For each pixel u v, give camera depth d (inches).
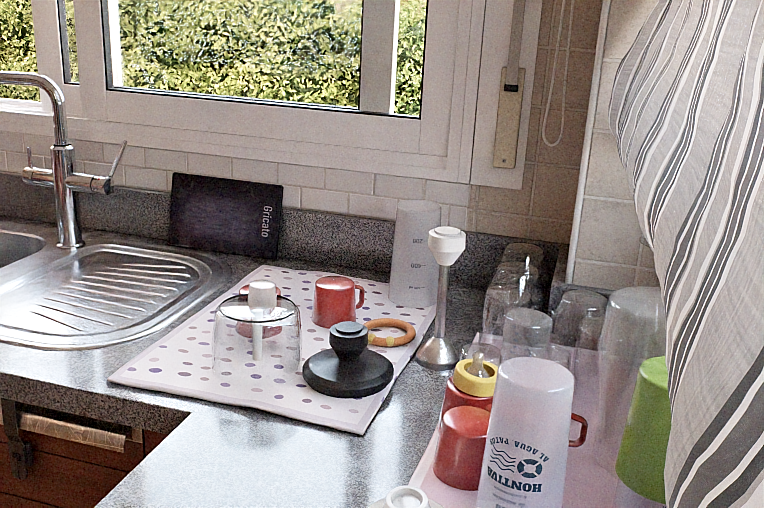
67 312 48.63
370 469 34.02
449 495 32.16
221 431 36.35
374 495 32.28
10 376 40.61
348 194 58.02
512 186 53.90
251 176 59.85
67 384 39.86
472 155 54.53
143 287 53.38
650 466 28.15
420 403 39.72
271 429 36.72
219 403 38.77
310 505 31.45
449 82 53.54
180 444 35.17
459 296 54.16
